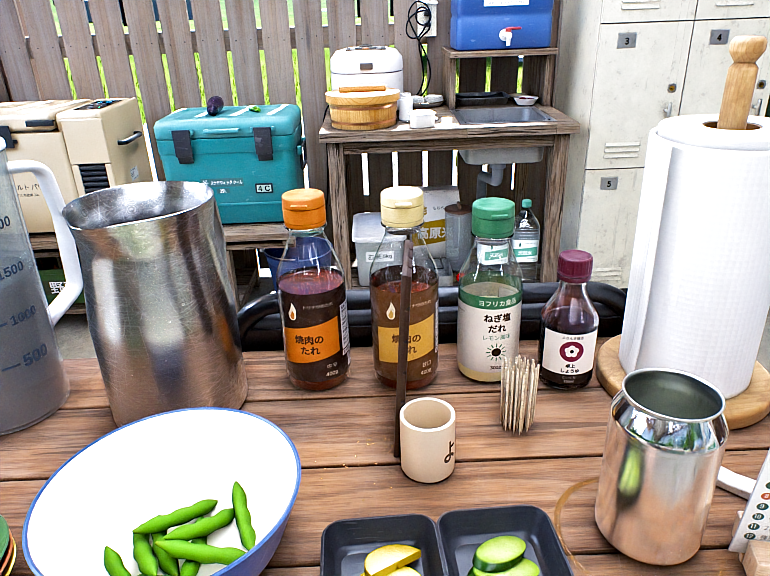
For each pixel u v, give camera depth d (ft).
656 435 1.129
